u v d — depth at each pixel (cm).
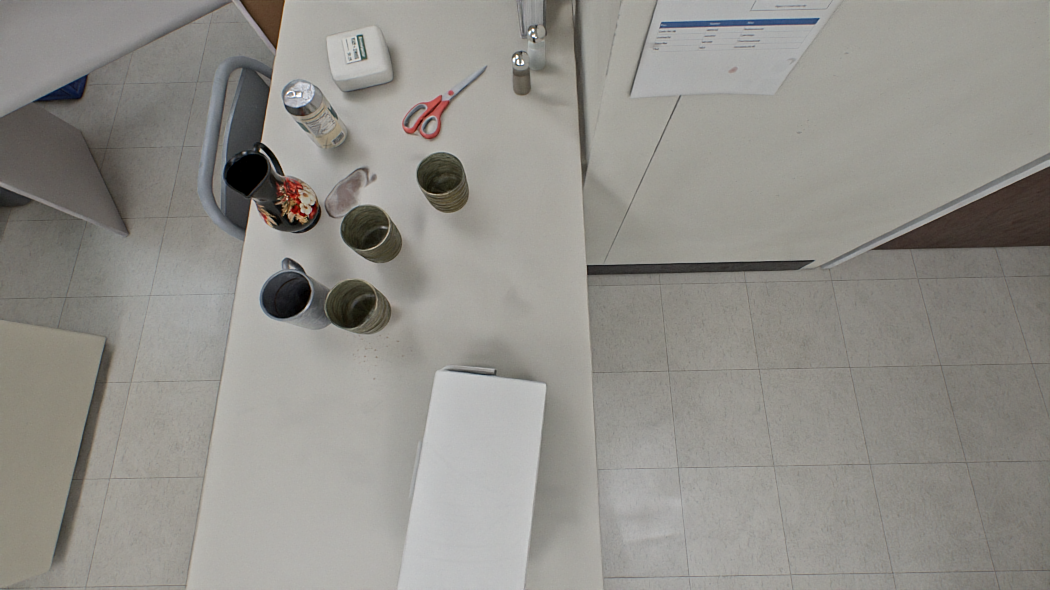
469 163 80.1
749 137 74.5
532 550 63.3
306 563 63.2
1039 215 125.2
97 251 156.0
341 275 74.7
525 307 72.8
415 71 85.6
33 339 122.4
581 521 64.2
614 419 138.7
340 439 67.6
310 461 66.8
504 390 54.7
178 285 152.3
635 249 128.2
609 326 146.6
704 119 69.5
